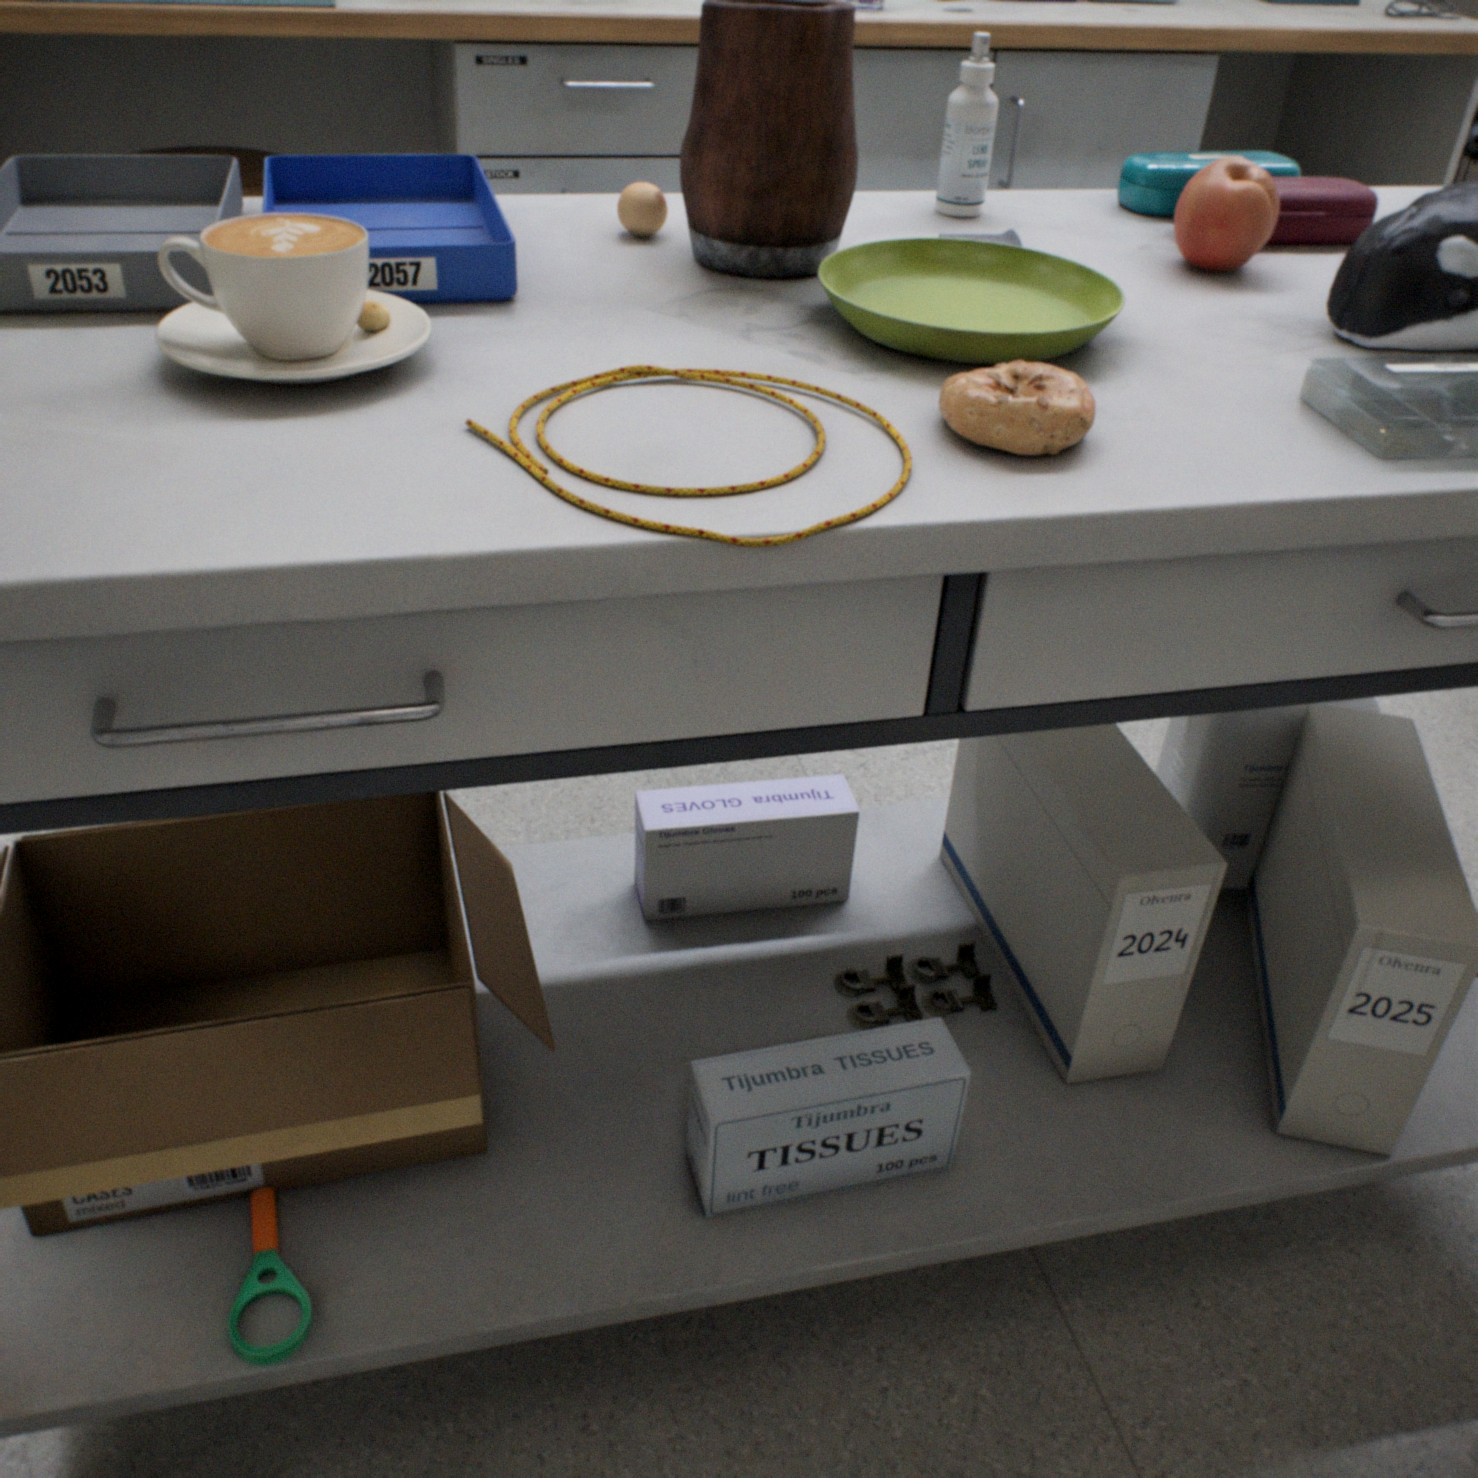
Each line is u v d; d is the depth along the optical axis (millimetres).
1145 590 824
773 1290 1142
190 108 2544
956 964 1429
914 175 2344
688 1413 1270
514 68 2112
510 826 1948
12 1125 1026
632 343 922
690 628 765
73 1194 1046
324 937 1364
